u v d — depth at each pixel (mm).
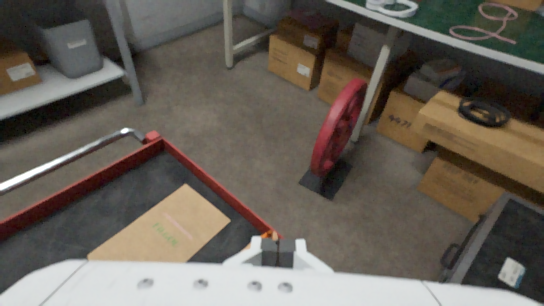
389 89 2120
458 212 1746
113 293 127
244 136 2061
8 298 126
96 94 2264
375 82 1756
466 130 1456
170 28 2776
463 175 1623
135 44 2616
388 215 1711
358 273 1488
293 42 2321
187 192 723
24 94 1868
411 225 1679
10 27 2043
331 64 2165
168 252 626
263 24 3145
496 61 2058
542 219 1401
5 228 626
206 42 2849
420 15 1470
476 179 1592
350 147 2044
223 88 2404
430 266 1538
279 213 1678
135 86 2102
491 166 1452
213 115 2186
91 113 2128
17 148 1894
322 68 2414
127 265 145
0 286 581
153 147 776
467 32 1369
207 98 2310
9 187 677
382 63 1678
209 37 2912
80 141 1954
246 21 3167
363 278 141
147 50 2695
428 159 2009
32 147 1904
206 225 669
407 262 1542
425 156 2025
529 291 1194
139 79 2415
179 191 723
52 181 1749
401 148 2063
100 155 1887
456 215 1740
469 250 1278
